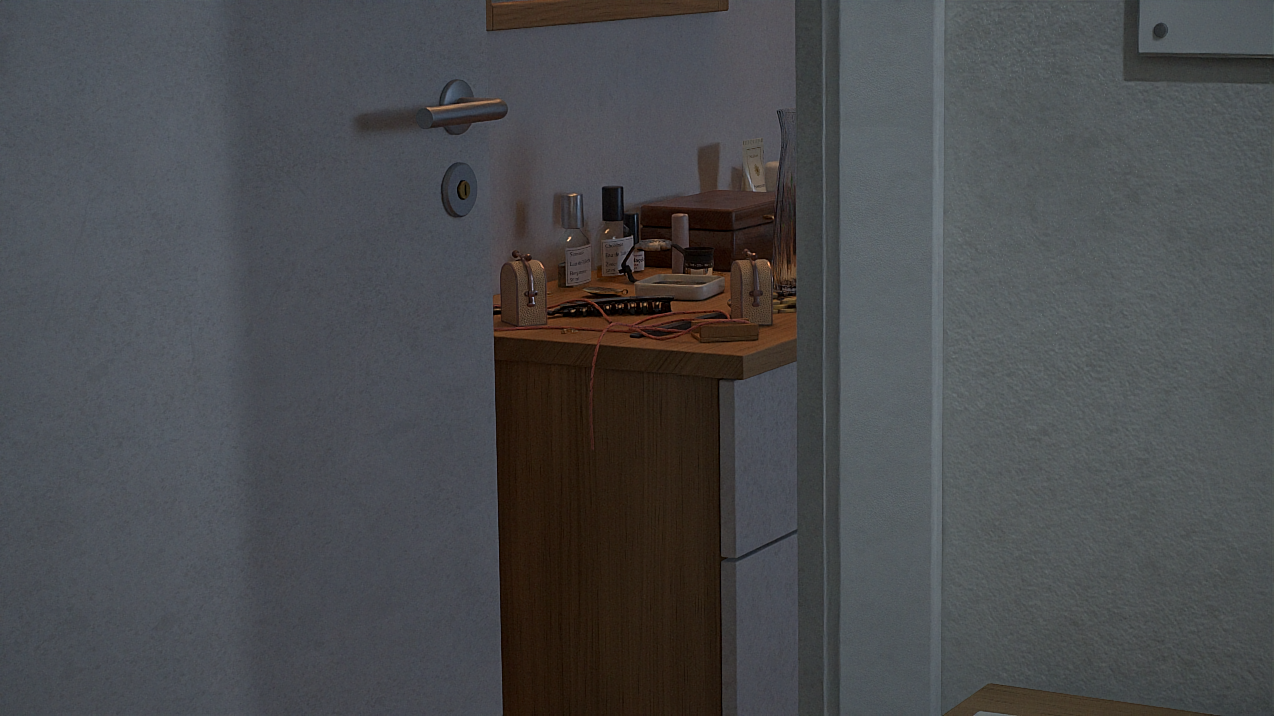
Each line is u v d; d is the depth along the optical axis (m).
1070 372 1.225
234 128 2.175
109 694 2.096
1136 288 1.203
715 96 3.414
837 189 1.266
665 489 2.619
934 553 1.263
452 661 2.508
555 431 2.673
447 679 2.503
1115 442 1.219
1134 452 1.215
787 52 3.591
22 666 2.010
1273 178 1.163
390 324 2.382
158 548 2.134
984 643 1.268
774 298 2.827
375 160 2.344
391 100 2.358
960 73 1.229
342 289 2.317
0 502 1.976
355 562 2.364
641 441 2.624
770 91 3.553
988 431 1.250
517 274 2.728
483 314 2.509
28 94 1.969
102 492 2.072
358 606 2.373
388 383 2.386
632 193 3.240
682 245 3.086
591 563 2.676
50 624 2.032
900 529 1.269
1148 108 1.187
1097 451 1.224
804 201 1.329
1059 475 1.235
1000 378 1.243
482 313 2.507
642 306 2.799
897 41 1.230
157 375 2.117
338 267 2.310
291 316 2.259
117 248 2.065
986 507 1.257
